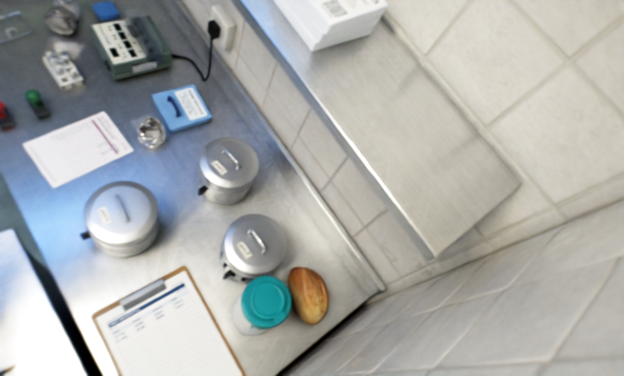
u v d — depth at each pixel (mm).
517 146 594
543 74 523
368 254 1049
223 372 907
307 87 559
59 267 903
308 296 974
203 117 1170
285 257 1084
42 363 815
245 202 1120
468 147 605
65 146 1030
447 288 699
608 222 469
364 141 545
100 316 881
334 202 1071
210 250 1028
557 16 483
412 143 572
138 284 938
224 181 994
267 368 944
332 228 1094
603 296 322
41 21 1175
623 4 430
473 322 464
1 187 1757
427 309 658
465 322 480
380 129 565
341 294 1086
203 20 1214
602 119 492
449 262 818
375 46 644
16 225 1709
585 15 461
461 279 692
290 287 1002
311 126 1001
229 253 919
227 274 947
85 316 876
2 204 1728
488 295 516
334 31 564
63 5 1136
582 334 292
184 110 1160
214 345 926
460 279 696
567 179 557
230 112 1241
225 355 924
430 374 408
